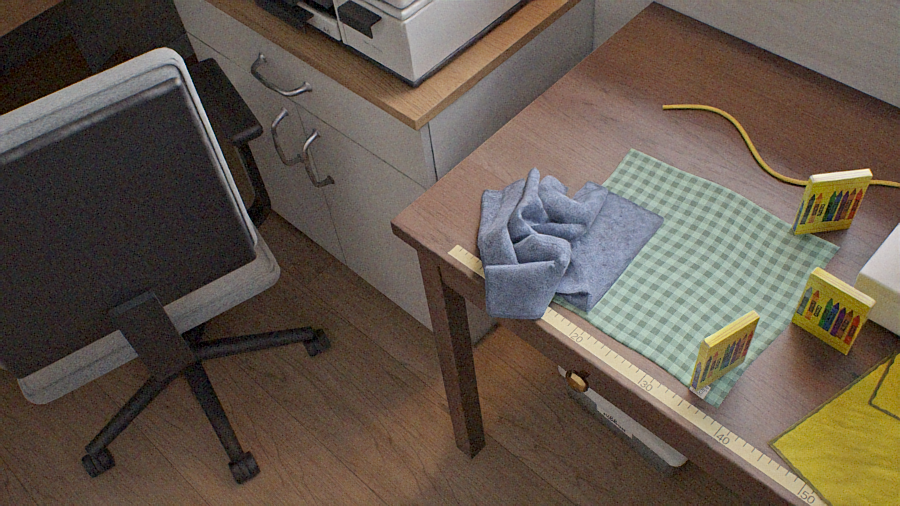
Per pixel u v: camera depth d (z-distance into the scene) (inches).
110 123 40.82
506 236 41.72
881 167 44.61
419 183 56.33
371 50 52.10
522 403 71.06
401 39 48.83
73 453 72.51
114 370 77.15
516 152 47.90
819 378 37.81
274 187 78.62
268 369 75.56
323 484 68.54
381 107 52.18
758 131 47.00
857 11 45.29
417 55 50.11
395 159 56.58
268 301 80.04
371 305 78.57
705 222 43.60
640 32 52.94
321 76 56.52
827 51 48.14
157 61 41.22
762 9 49.42
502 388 72.08
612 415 65.13
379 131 55.60
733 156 46.09
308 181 71.15
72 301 48.14
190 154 44.94
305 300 79.67
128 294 50.22
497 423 70.20
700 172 45.65
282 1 55.45
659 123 48.12
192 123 43.50
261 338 72.90
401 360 74.73
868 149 45.43
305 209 76.34
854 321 36.59
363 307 78.53
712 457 36.92
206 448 71.52
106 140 41.41
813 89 48.49
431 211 45.93
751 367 38.47
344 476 68.77
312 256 82.75
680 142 47.10
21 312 46.65
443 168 55.50
